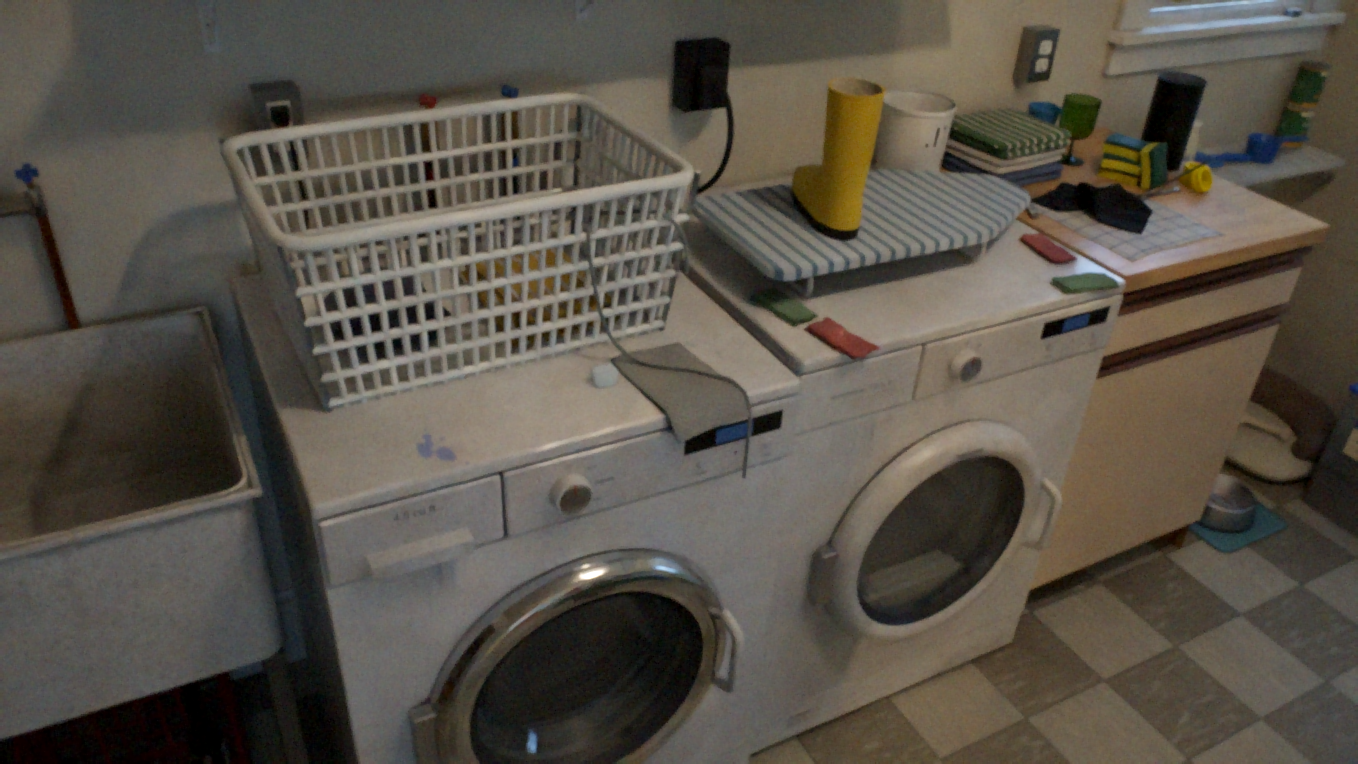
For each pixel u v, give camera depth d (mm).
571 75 1844
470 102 1782
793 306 1666
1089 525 2308
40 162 1515
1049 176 2230
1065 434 1988
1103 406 2088
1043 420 1928
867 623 1909
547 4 1758
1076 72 2434
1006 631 2282
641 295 1537
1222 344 2190
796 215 1786
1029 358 1802
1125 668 2296
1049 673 2274
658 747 1720
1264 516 2765
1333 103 2872
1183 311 2053
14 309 1599
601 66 1862
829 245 1690
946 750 2090
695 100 1921
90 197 1572
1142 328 2014
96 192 1572
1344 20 2795
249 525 1372
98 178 1564
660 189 1427
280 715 1560
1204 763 2090
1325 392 3079
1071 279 1799
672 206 1468
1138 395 2131
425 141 1719
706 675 1682
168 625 1380
